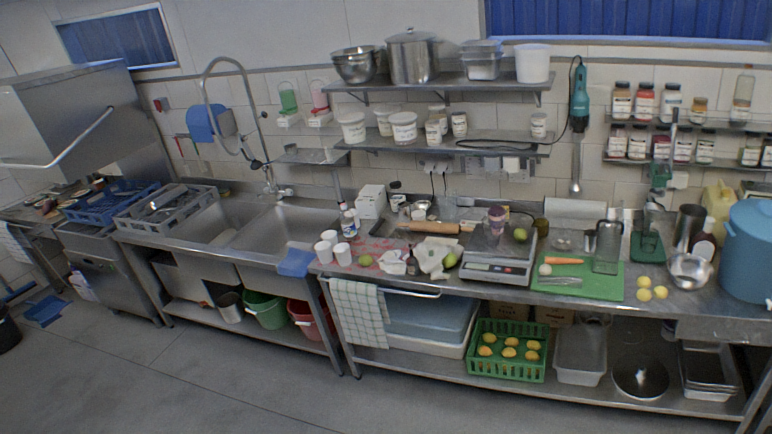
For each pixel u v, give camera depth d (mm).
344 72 1921
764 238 1404
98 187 3044
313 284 2222
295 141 2523
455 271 1906
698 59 1714
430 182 2412
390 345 2391
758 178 1891
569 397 2028
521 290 1764
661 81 1807
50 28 2617
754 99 1724
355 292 1887
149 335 2835
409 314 2287
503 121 2112
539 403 2244
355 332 2034
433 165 2264
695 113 1755
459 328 2166
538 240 2066
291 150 2417
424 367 2262
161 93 2632
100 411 2268
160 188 2783
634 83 1846
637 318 2444
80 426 2181
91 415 2245
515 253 1817
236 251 2194
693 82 1768
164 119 2747
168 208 2512
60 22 2559
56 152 2139
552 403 2236
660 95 1839
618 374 2097
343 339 2276
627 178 2085
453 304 2330
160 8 2288
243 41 2262
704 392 1868
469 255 1867
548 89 1693
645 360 2153
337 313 2182
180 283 2751
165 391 2396
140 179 3051
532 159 2174
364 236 2205
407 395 2351
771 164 1752
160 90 2621
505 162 1921
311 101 2350
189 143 2793
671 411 1901
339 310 1976
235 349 2704
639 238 1976
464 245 2076
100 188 3054
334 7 2030
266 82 2363
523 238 1854
